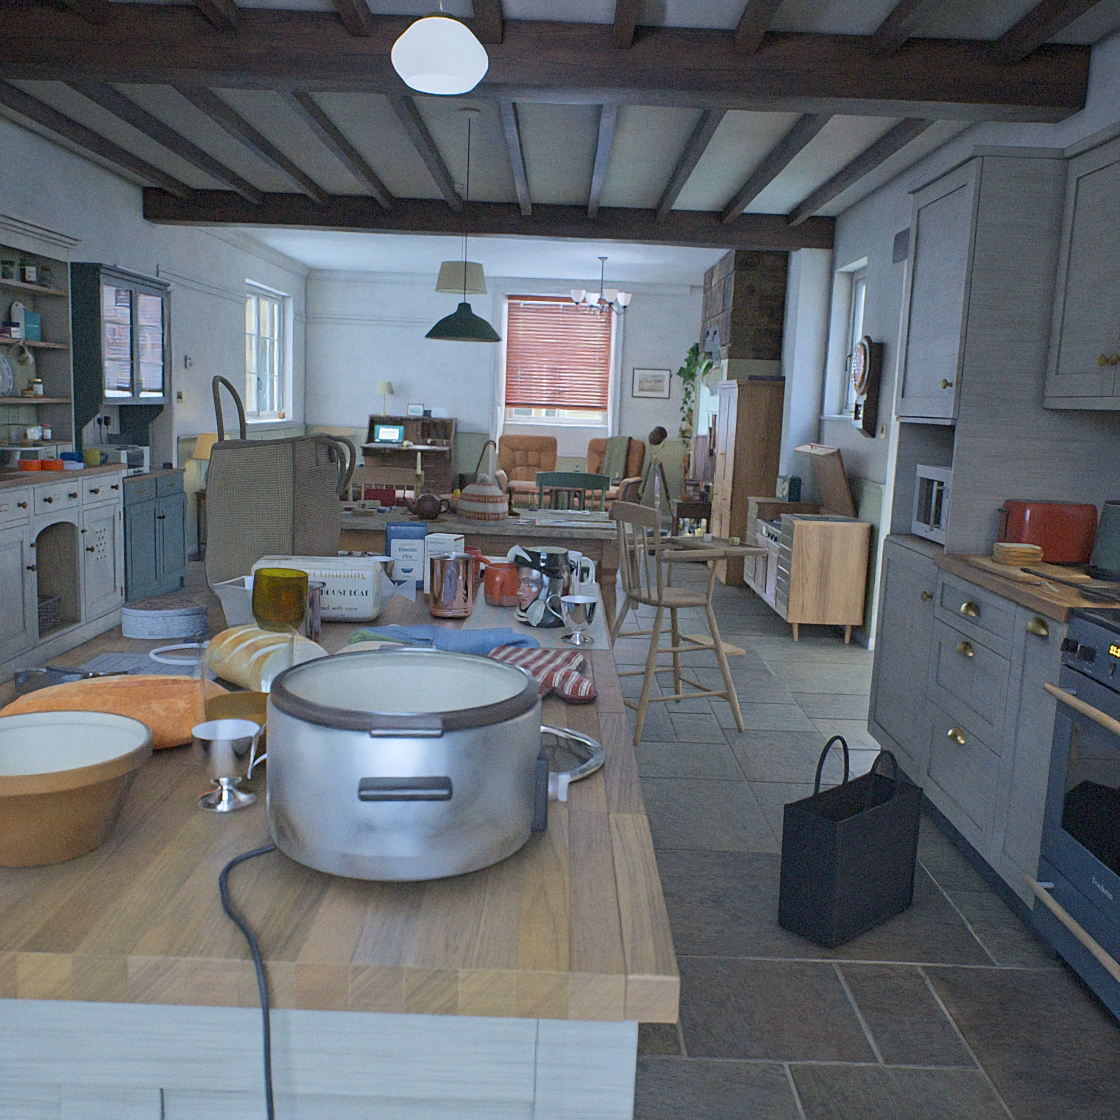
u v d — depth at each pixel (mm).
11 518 4750
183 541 7047
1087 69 3804
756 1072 2182
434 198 7291
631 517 4308
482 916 907
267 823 1082
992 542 3428
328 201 7306
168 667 1651
